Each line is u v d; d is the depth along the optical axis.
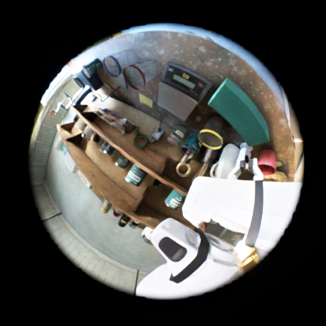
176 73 0.176
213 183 0.117
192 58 0.109
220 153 0.514
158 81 0.266
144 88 0.348
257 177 0.062
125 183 0.589
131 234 0.590
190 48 0.075
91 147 0.576
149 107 0.527
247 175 0.449
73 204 0.529
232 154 0.333
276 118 0.072
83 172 0.354
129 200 0.498
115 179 0.583
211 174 0.375
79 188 0.568
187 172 0.586
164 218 0.537
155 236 0.058
